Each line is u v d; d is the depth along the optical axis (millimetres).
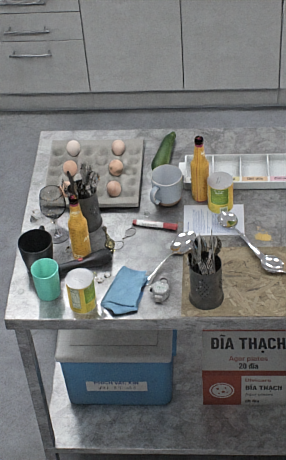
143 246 2801
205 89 4509
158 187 2843
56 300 2675
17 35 4354
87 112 4691
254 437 3111
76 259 2738
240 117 4590
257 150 3069
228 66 4412
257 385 3123
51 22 4296
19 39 4368
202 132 3150
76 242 2716
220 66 4414
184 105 4662
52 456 3169
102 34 4327
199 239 2515
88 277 2591
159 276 2714
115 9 4233
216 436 3123
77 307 2618
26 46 4392
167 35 4313
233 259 2740
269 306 2609
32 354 2795
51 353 3658
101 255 2732
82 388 3172
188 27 4278
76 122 4642
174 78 4474
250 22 4244
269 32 4275
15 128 4639
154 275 2703
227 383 3123
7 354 3668
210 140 3119
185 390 3258
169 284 2690
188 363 3337
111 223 2876
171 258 2760
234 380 3110
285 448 3075
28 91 4570
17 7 4252
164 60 4407
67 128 4613
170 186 2834
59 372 3344
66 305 2659
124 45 4362
